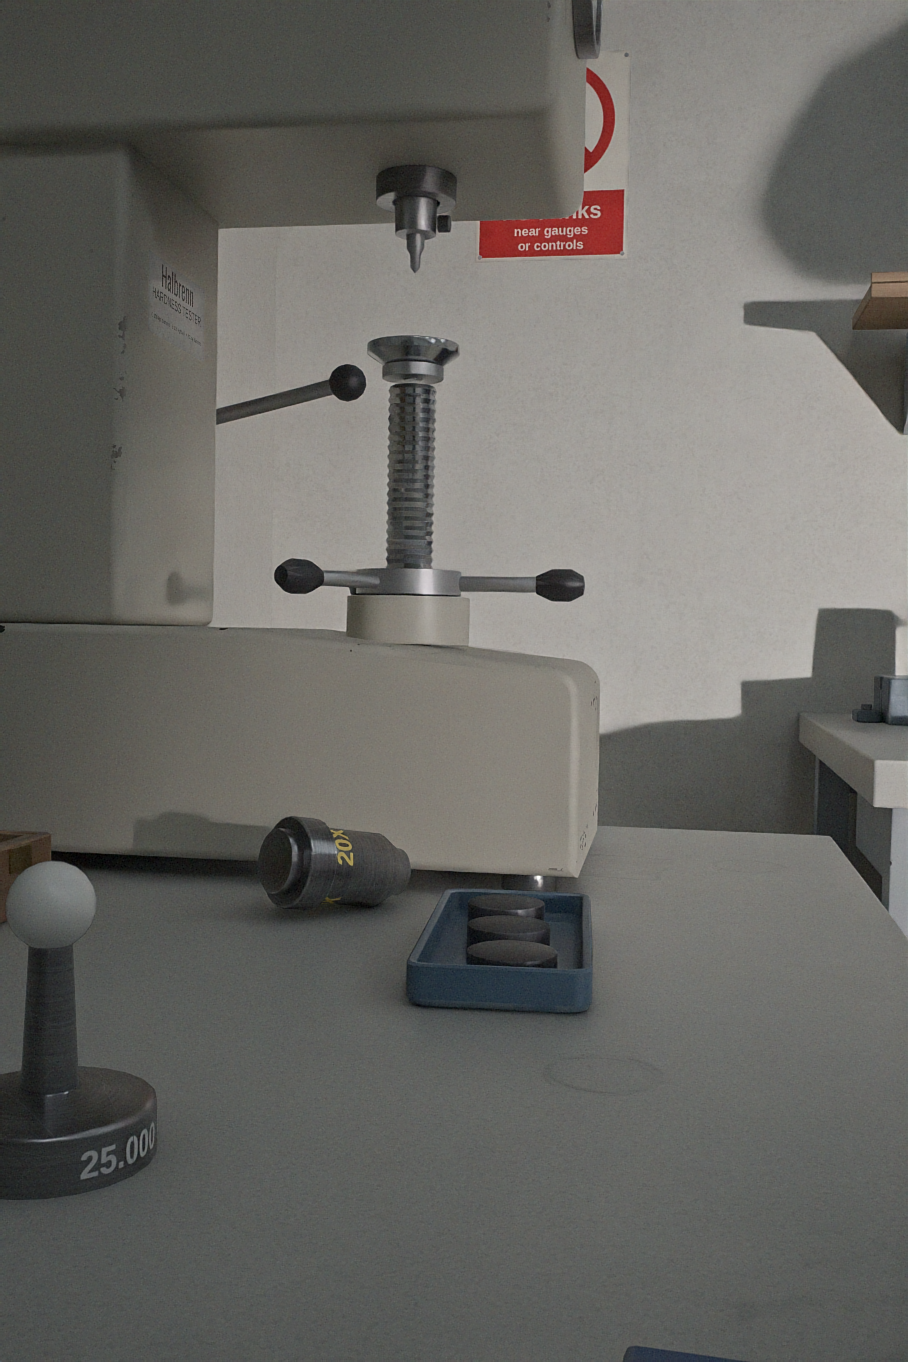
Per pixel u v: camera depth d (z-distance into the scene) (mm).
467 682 761
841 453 1781
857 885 818
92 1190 357
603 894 774
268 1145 390
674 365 1814
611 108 1815
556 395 1841
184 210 894
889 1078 461
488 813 761
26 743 806
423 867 770
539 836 757
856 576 1783
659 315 1815
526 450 1851
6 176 813
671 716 1829
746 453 1802
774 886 809
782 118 1780
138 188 818
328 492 1899
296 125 773
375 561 1891
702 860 897
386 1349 281
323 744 776
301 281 1896
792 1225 344
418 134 781
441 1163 379
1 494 820
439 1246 328
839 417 1780
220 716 785
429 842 767
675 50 1800
